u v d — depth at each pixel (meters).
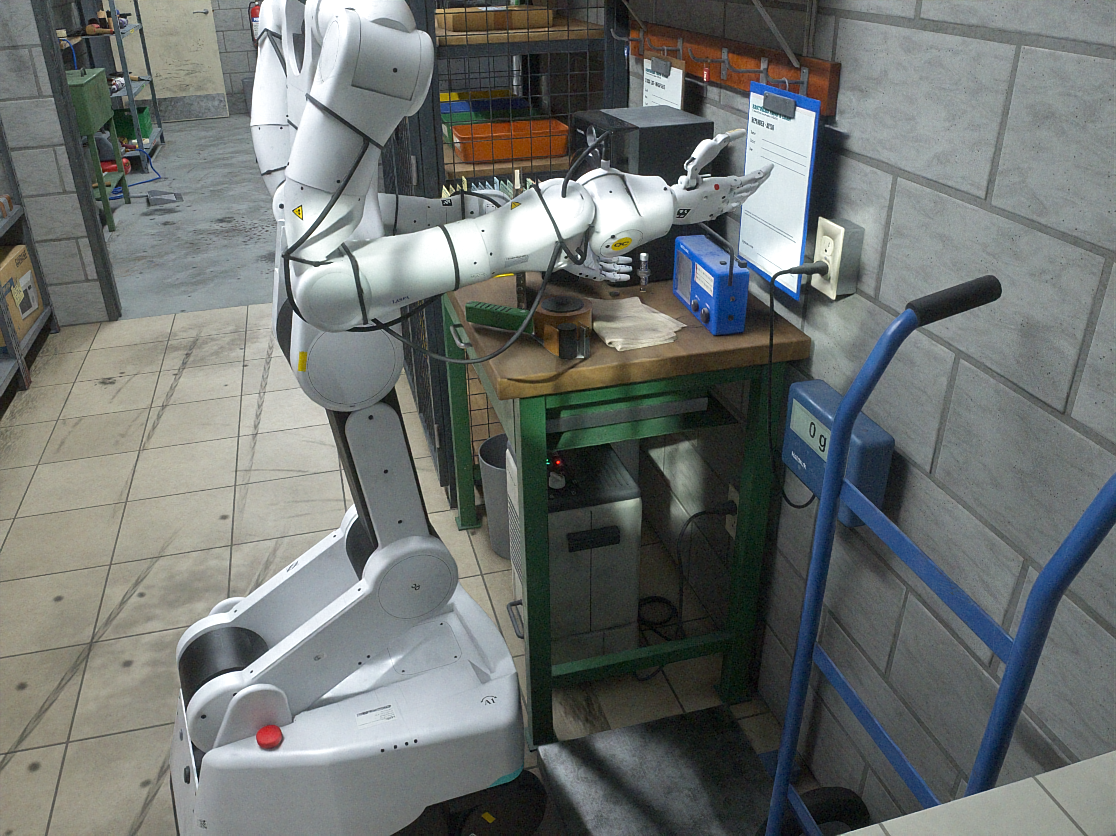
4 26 3.441
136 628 2.233
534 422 1.522
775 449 1.690
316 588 1.601
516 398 1.460
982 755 0.876
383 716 1.472
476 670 1.578
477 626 1.747
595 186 1.146
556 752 1.776
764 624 1.937
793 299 1.619
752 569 1.818
